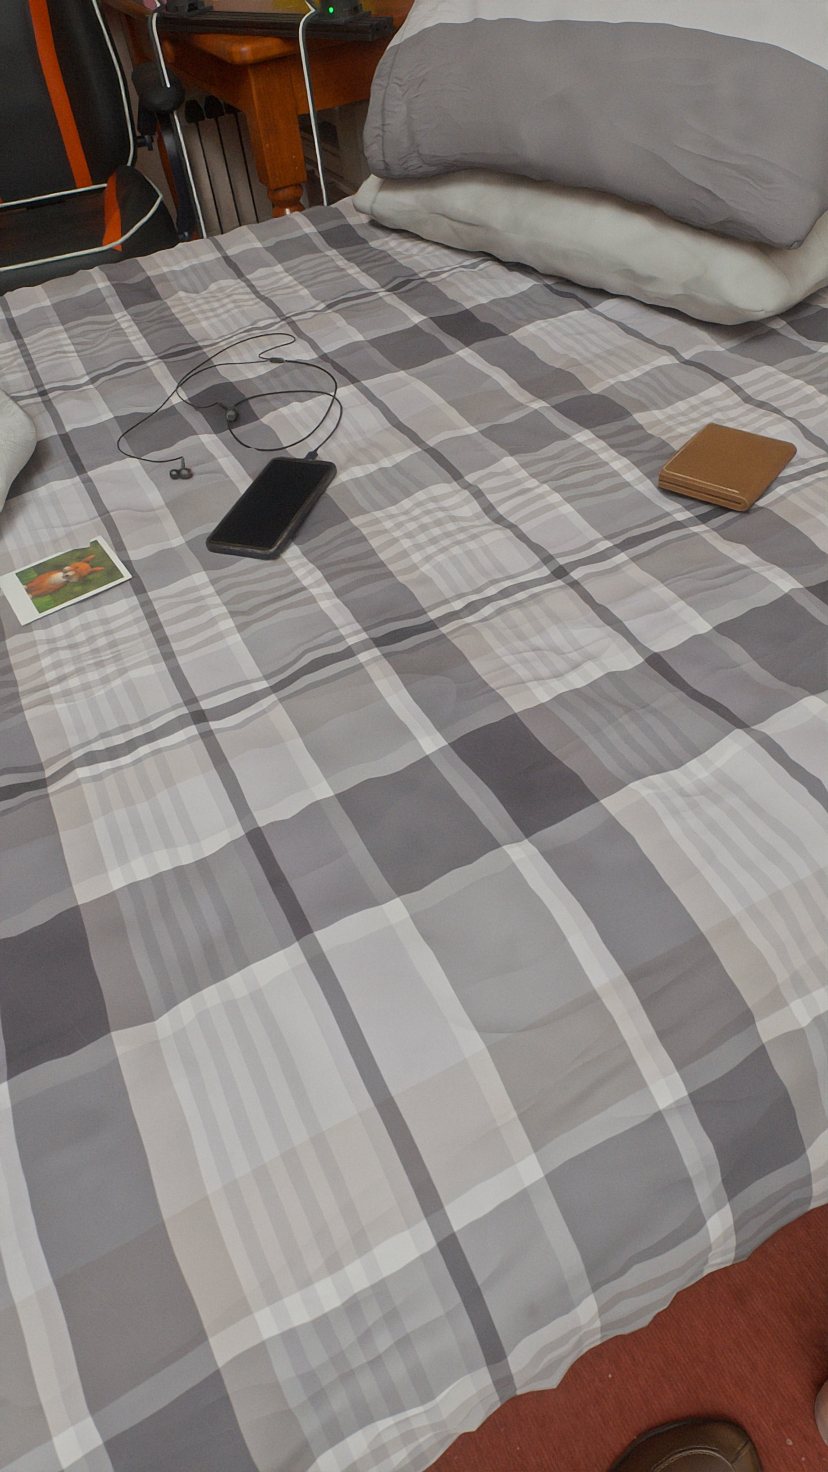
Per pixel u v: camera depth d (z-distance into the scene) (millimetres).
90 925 586
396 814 625
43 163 1973
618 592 770
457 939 538
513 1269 473
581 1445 798
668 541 803
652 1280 503
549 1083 494
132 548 894
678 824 584
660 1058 507
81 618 814
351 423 1014
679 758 628
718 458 858
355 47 1603
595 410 976
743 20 924
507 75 1088
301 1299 449
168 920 582
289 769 671
